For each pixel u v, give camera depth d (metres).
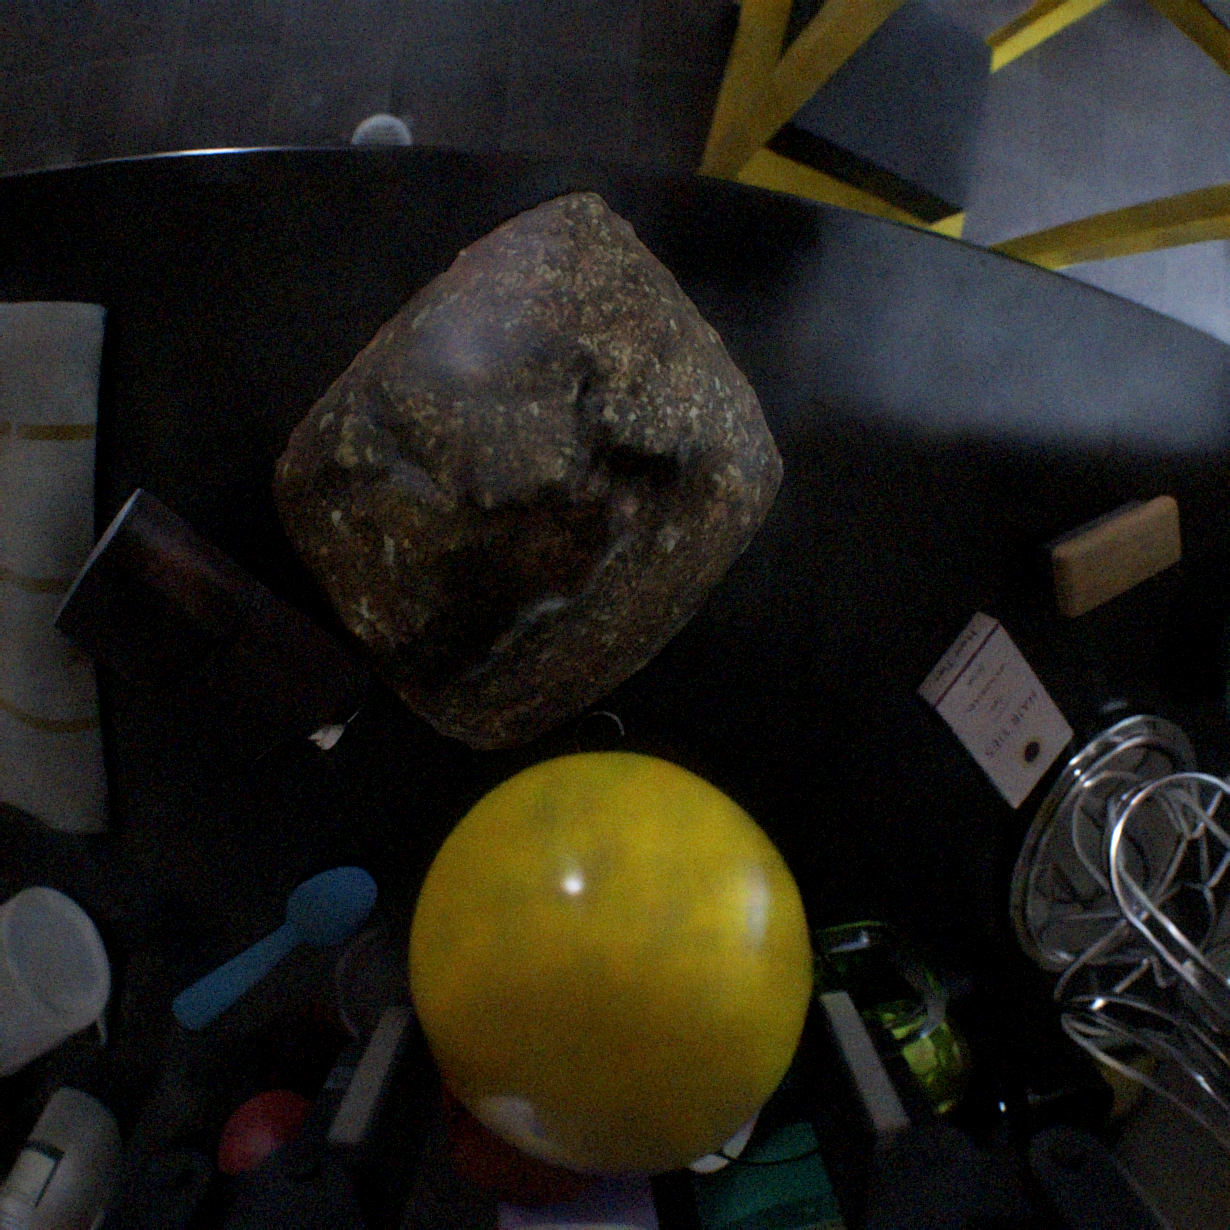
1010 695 0.315
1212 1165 0.369
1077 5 0.657
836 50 0.497
